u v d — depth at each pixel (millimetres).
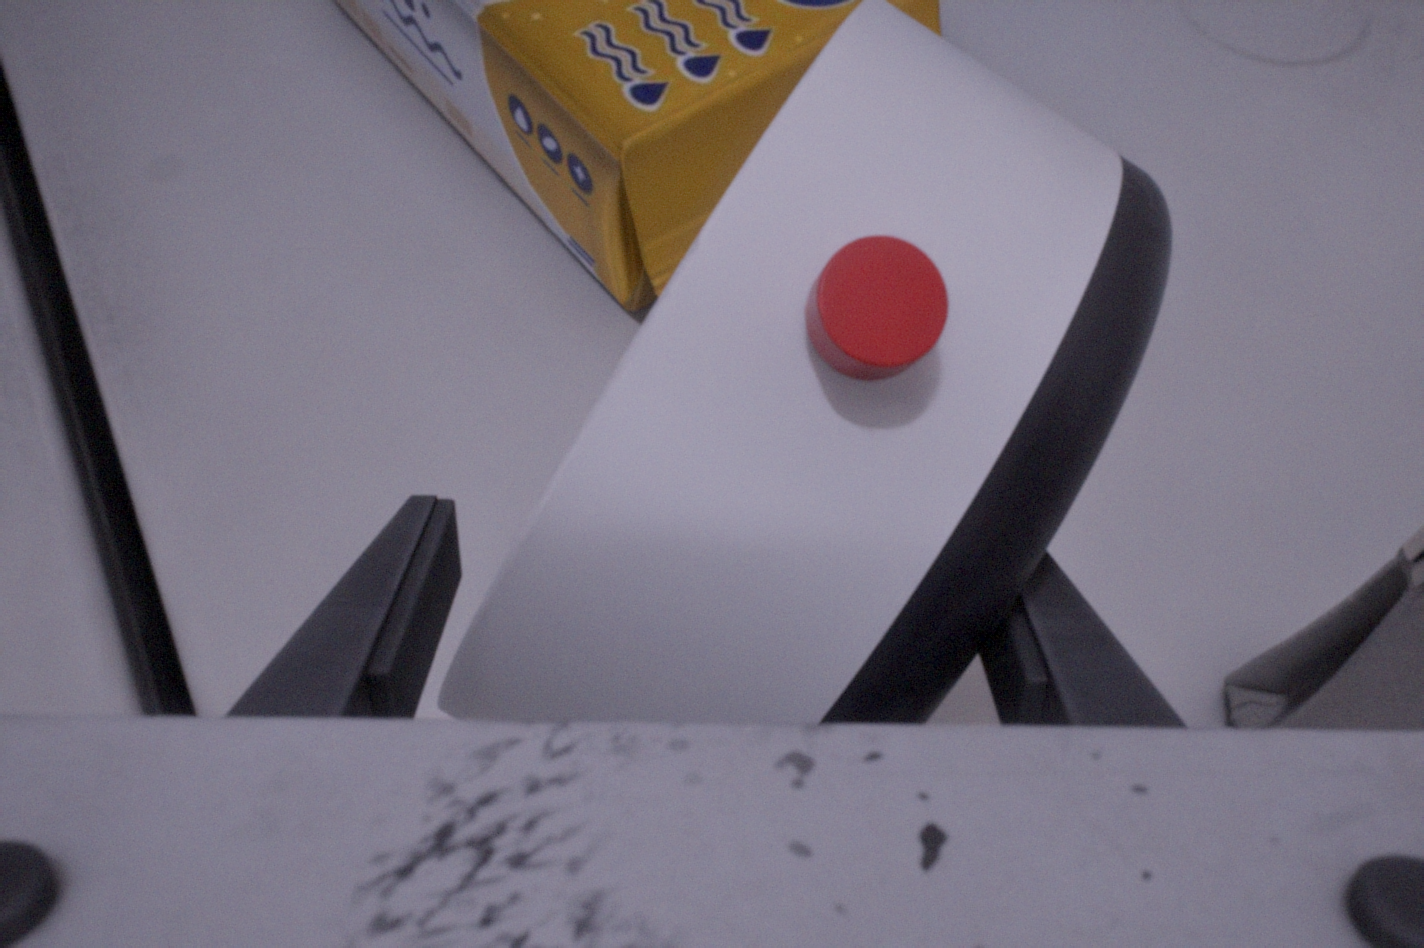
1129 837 62
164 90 368
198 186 349
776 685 113
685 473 108
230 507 297
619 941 56
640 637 114
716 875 60
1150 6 406
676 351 106
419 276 336
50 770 65
